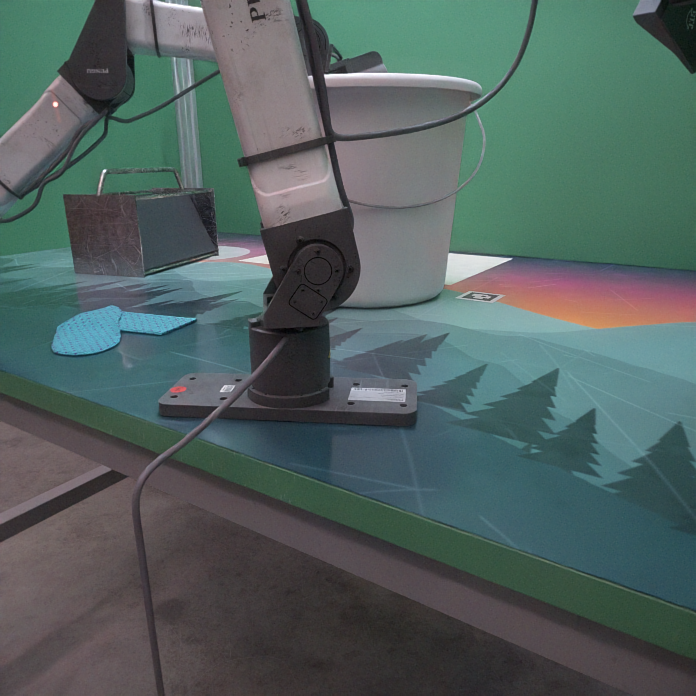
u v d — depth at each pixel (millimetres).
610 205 1057
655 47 959
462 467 373
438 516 322
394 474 365
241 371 545
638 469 369
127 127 1418
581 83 1031
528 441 406
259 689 1119
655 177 1007
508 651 1202
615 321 702
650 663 282
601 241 1081
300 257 397
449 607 342
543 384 508
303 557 1490
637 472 365
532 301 803
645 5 480
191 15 704
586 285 902
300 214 396
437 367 552
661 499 336
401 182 704
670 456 384
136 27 687
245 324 700
